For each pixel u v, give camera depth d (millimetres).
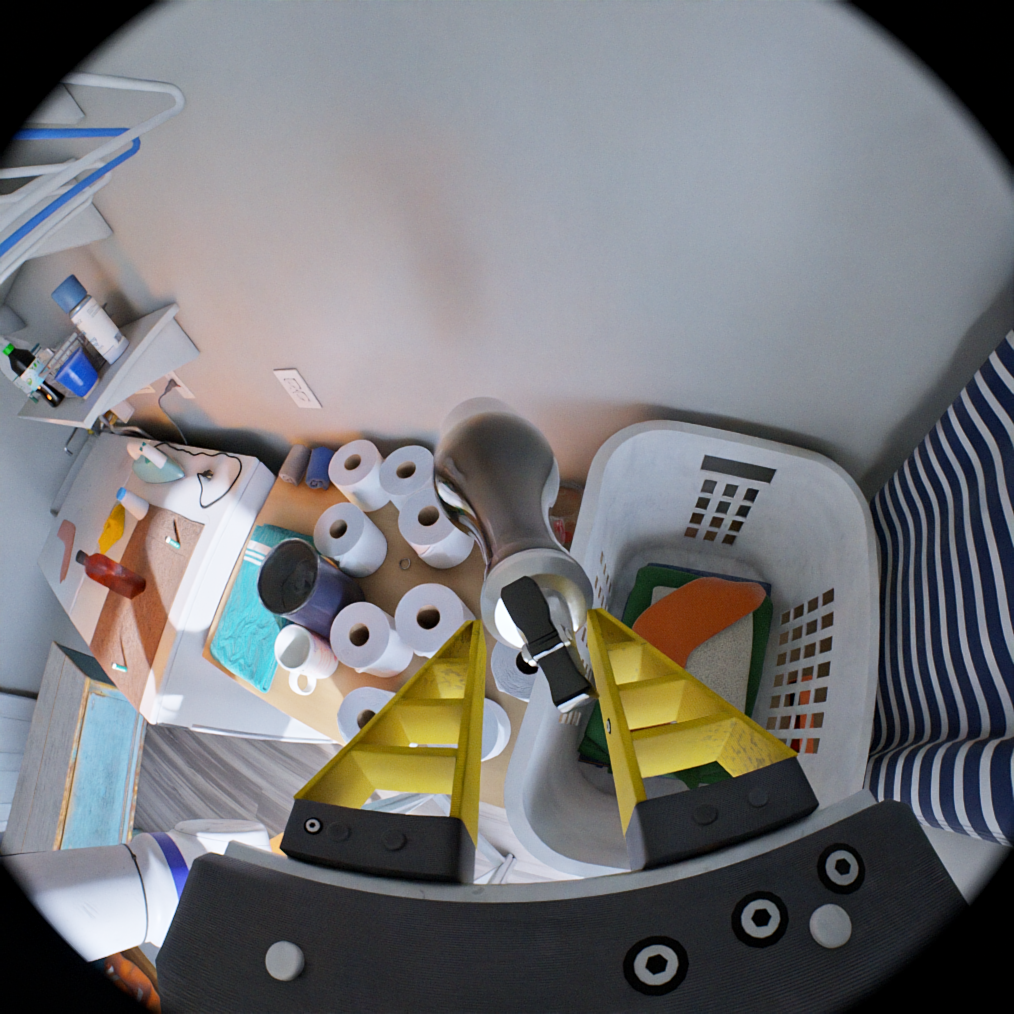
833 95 134
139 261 468
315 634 659
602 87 205
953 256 175
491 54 195
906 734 262
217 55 180
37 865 147
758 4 106
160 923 202
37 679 1248
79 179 292
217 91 217
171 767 1409
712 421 526
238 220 395
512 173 309
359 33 179
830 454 479
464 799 62
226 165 311
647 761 73
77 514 1029
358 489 772
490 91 230
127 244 429
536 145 275
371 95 240
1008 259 143
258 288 517
